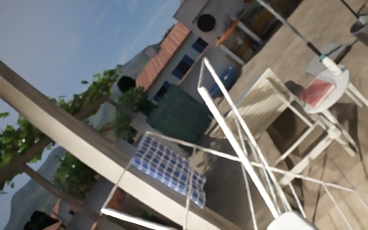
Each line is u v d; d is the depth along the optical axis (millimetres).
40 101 946
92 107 4239
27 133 2532
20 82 947
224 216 2323
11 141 2177
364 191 1144
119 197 2750
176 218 1036
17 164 2363
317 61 2463
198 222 1030
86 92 3705
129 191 1010
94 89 3959
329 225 1221
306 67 2627
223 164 3198
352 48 2060
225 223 1095
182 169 996
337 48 2214
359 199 1144
